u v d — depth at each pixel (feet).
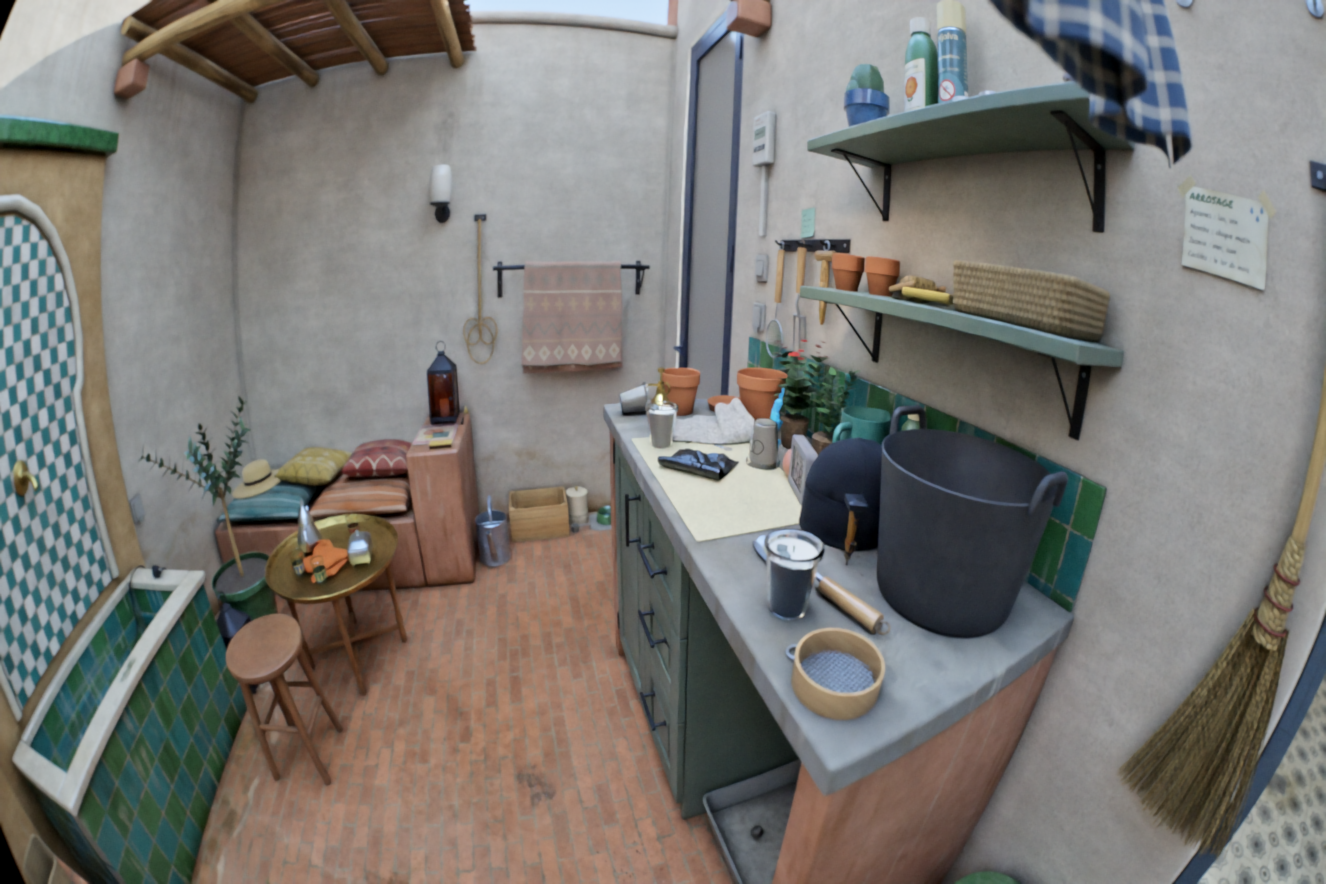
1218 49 0.905
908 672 1.869
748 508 3.254
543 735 4.729
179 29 1.931
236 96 4.629
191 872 1.519
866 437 3.328
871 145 2.923
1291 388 0.910
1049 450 2.313
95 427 2.146
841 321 4.169
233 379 5.896
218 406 5.379
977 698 1.768
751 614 2.250
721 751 3.875
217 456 5.306
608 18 7.242
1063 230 2.082
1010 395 2.568
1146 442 1.716
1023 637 2.001
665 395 4.668
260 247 5.859
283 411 6.740
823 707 1.664
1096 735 1.862
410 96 6.412
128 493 2.865
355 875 2.625
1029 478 2.294
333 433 7.276
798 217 4.680
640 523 4.309
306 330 6.647
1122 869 1.447
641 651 4.707
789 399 4.287
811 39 4.078
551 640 6.186
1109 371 1.911
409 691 4.862
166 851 1.302
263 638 3.217
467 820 3.572
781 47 4.607
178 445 4.153
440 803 3.652
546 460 9.072
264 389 6.475
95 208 1.727
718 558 2.694
